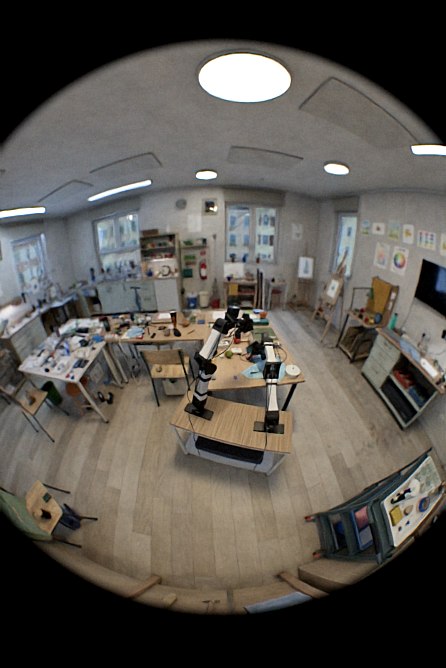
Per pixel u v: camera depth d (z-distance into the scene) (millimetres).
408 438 948
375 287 2064
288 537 557
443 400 729
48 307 2387
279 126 834
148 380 2122
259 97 433
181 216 3359
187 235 3600
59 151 505
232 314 909
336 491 823
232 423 976
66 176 1053
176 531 642
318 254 3806
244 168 2084
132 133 803
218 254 3884
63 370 1159
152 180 2342
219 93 413
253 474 1129
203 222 3474
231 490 1006
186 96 441
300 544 467
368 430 1277
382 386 1642
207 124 888
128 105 377
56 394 1488
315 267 4040
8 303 1442
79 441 1177
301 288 4432
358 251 2415
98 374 1403
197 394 973
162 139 1068
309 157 1347
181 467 1181
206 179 2653
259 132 1005
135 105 407
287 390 1980
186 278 4129
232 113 708
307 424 1529
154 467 1147
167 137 1046
